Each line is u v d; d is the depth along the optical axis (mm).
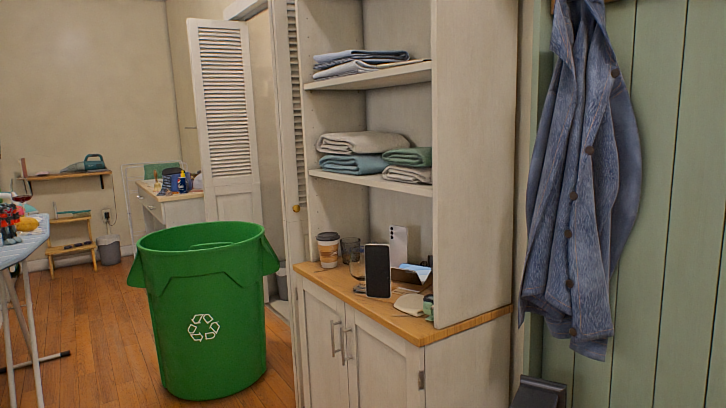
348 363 1486
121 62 4581
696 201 886
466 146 1144
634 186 957
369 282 1385
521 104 1234
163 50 4772
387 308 1321
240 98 3121
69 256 4550
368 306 1340
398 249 1611
